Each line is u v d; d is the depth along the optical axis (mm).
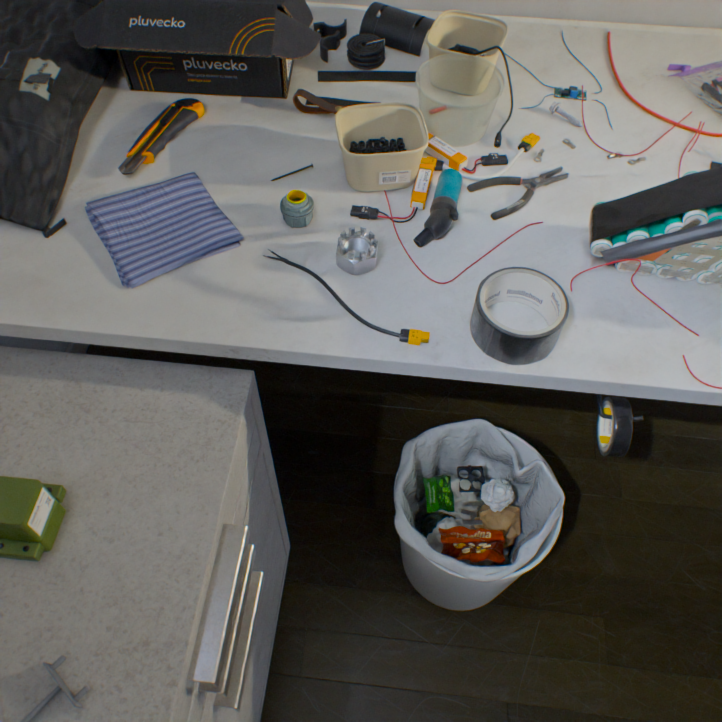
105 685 607
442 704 1218
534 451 1177
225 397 774
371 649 1267
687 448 1511
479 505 1269
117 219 828
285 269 804
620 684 1241
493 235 840
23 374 787
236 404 769
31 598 648
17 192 837
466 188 887
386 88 1004
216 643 654
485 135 947
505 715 1210
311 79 1014
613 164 917
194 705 676
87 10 984
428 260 815
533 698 1226
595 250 786
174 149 920
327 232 839
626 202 787
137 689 605
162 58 939
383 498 1433
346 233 838
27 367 793
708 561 1370
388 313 769
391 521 1405
